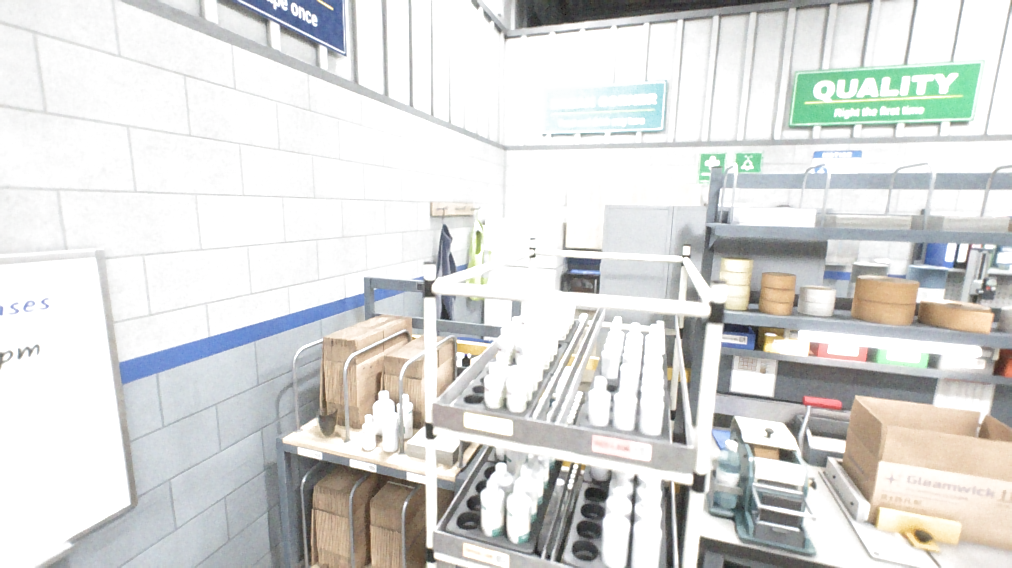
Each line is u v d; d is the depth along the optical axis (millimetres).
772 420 1902
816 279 1925
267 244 1963
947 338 1453
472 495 1384
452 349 2261
